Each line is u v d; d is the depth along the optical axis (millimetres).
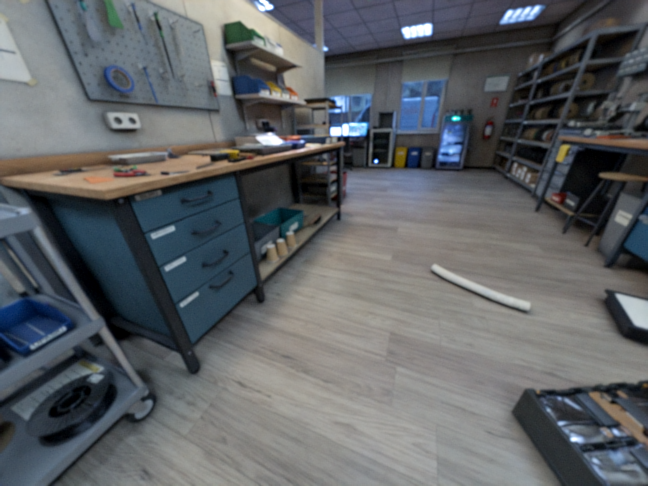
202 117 1612
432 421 877
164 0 1294
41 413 736
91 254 1008
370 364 1094
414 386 997
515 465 759
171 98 1388
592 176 2695
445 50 5195
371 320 1343
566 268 1778
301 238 1990
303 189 3177
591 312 1362
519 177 4191
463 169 5865
